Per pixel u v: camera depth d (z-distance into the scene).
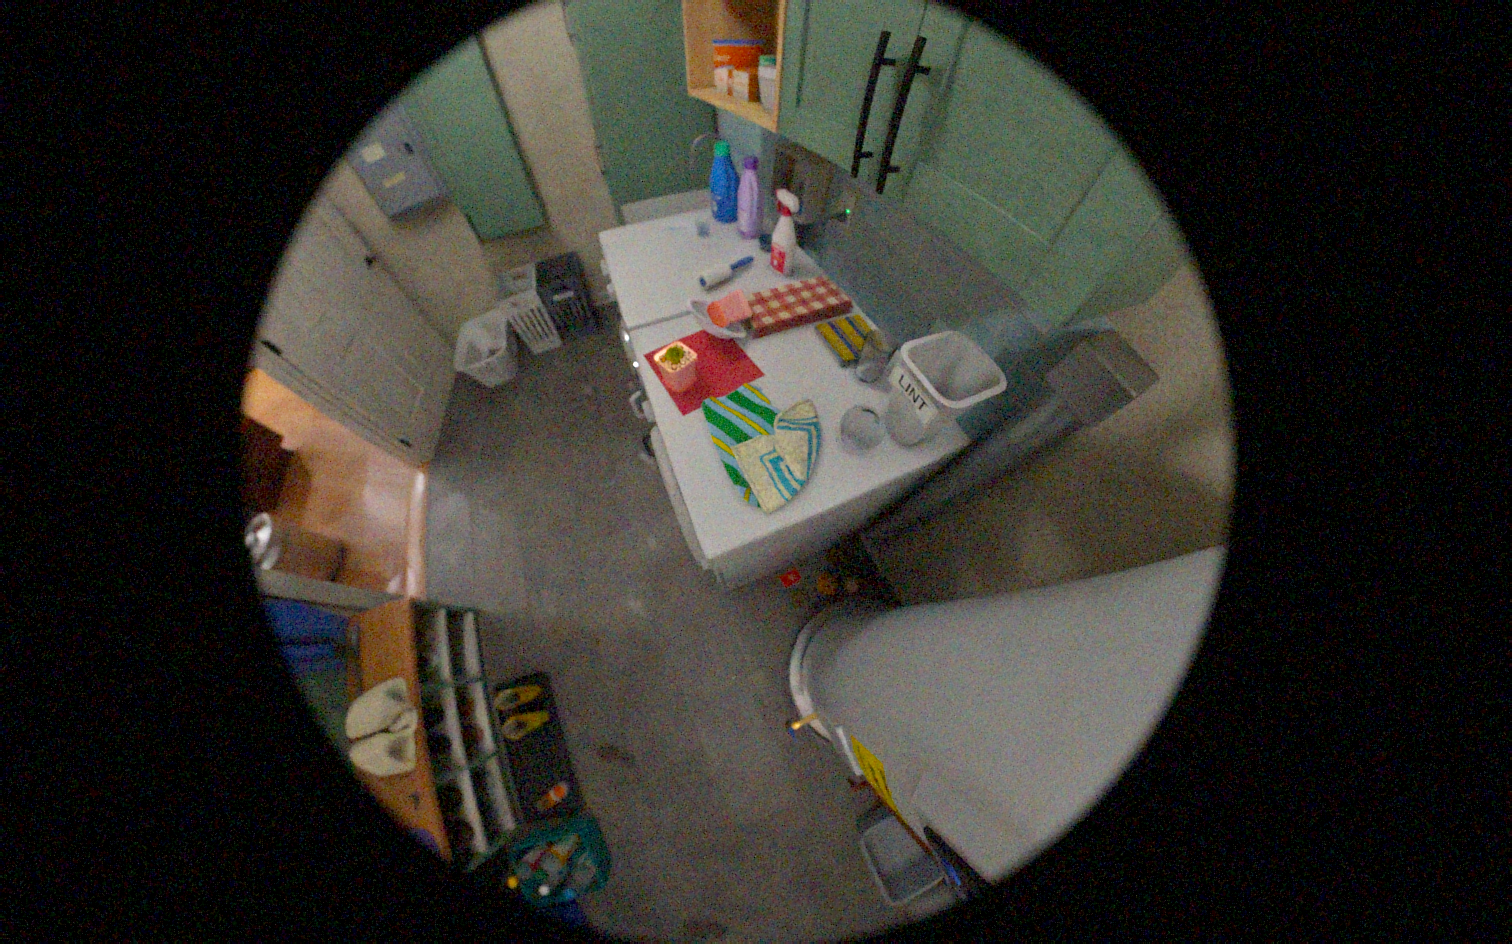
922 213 0.389
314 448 1.842
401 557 1.500
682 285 0.997
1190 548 0.365
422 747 0.763
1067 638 0.278
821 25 0.362
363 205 1.201
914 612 0.739
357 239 1.243
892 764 0.462
